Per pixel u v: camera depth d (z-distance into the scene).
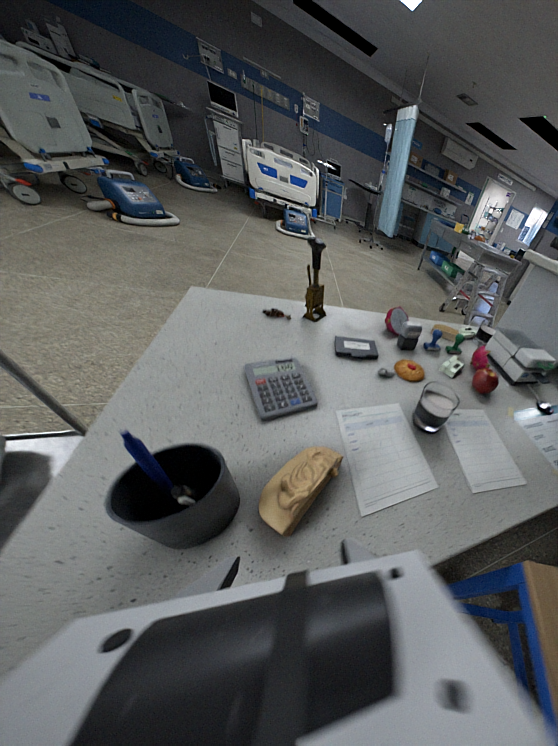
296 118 4.397
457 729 0.054
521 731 0.054
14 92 1.568
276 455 0.355
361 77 4.338
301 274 2.591
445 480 0.420
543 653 0.309
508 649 0.822
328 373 0.526
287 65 3.977
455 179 5.834
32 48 2.381
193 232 2.480
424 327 0.884
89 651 0.065
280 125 4.414
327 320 0.692
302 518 0.306
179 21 3.405
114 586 0.218
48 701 0.054
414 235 6.566
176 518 0.199
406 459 0.424
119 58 3.446
